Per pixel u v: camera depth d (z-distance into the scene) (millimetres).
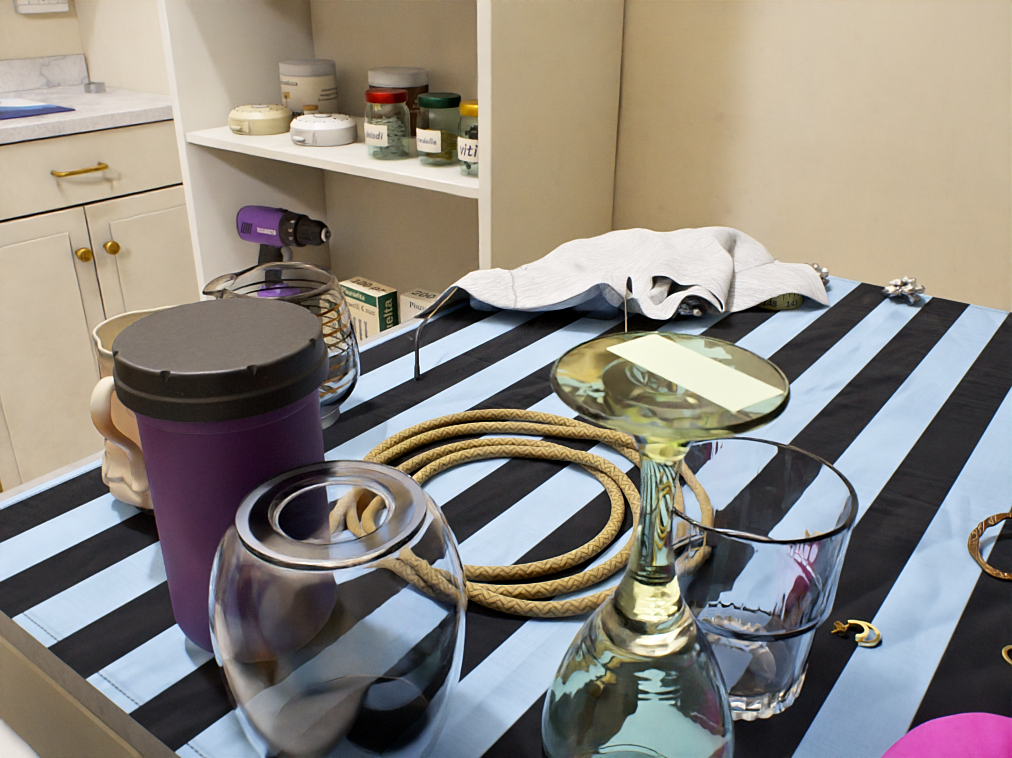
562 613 406
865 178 1221
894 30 1140
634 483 514
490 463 533
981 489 510
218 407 319
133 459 449
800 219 1295
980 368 659
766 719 356
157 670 379
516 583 432
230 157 1659
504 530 471
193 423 325
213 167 1636
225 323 356
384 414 589
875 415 591
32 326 1855
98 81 2264
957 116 1129
